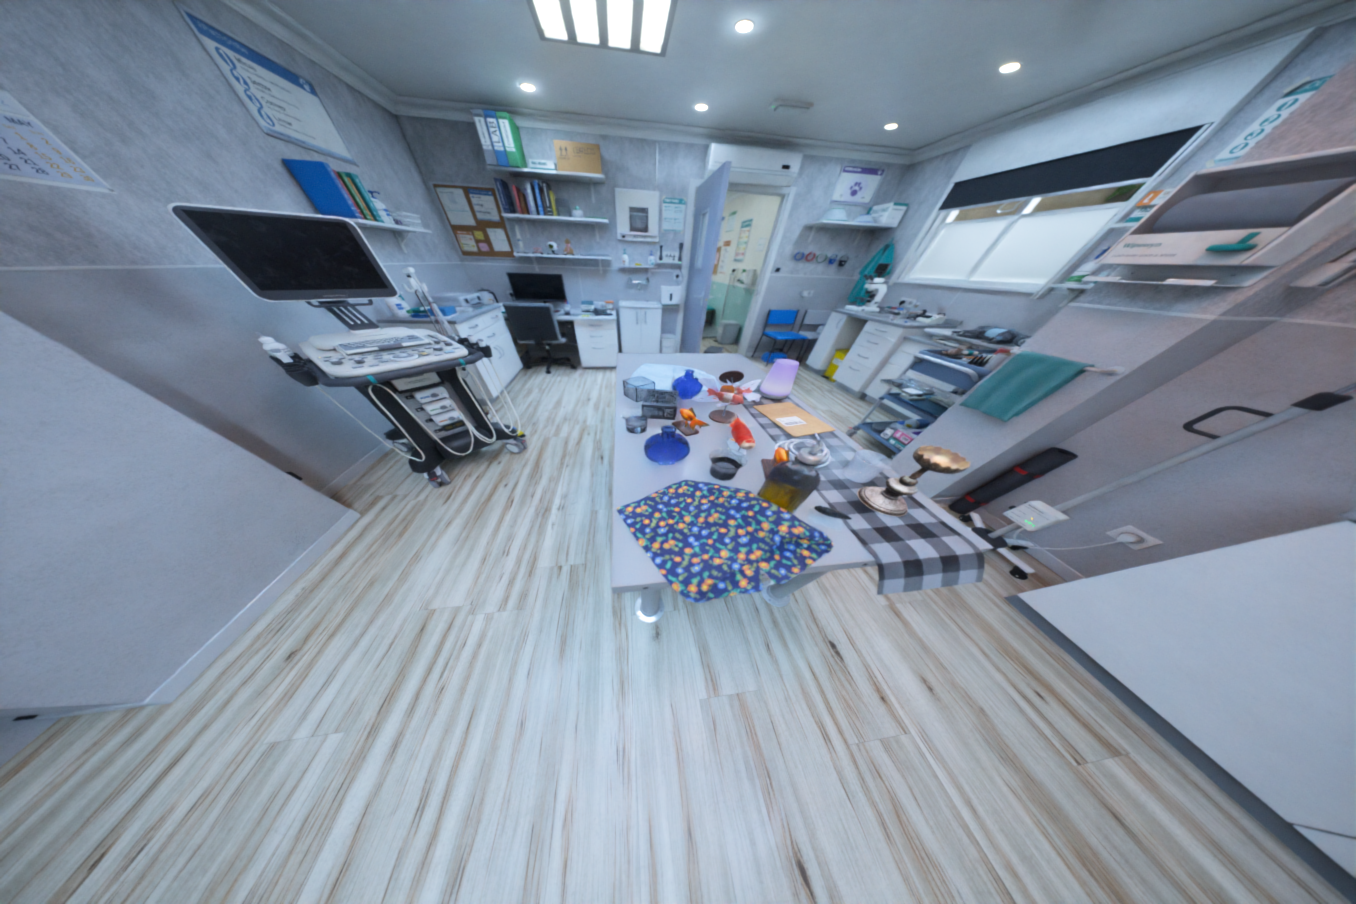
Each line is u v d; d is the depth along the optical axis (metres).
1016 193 1.835
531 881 0.561
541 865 0.577
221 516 0.876
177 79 0.996
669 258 2.812
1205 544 0.876
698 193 2.441
